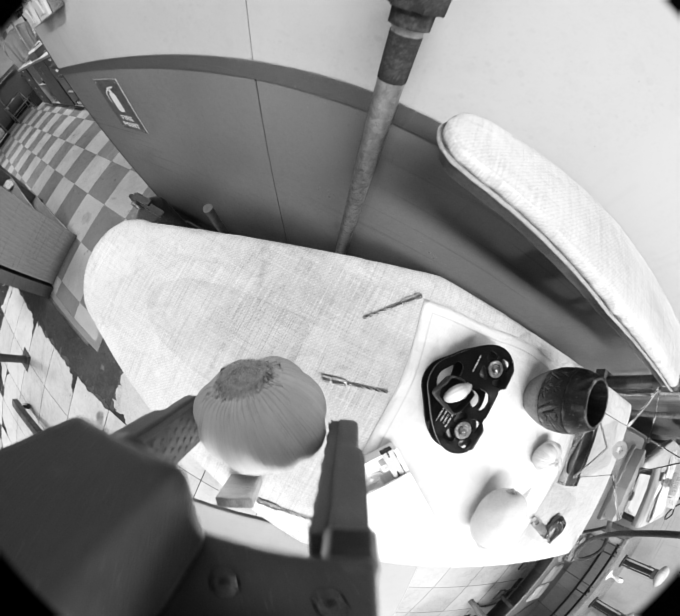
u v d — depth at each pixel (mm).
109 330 240
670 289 187
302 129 352
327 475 57
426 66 185
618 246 156
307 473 240
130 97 369
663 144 86
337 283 291
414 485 225
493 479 257
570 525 241
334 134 338
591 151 159
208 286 270
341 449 69
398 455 234
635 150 118
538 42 104
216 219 366
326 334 277
